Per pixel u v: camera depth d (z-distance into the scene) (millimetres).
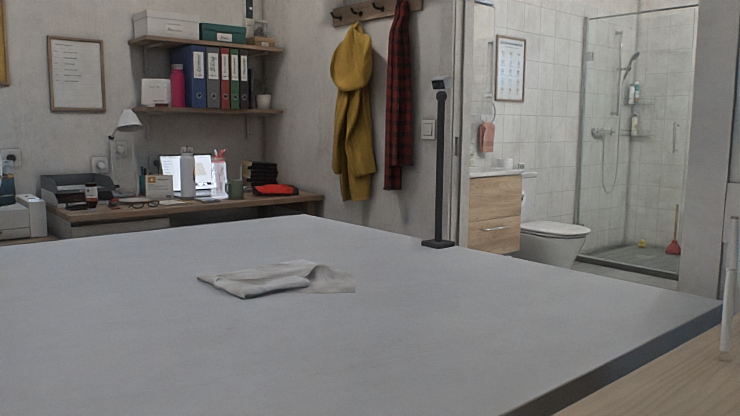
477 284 1134
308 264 1279
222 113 3517
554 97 4638
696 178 1708
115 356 764
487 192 3554
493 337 849
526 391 675
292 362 753
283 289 1082
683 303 1017
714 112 1654
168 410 621
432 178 2628
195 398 650
